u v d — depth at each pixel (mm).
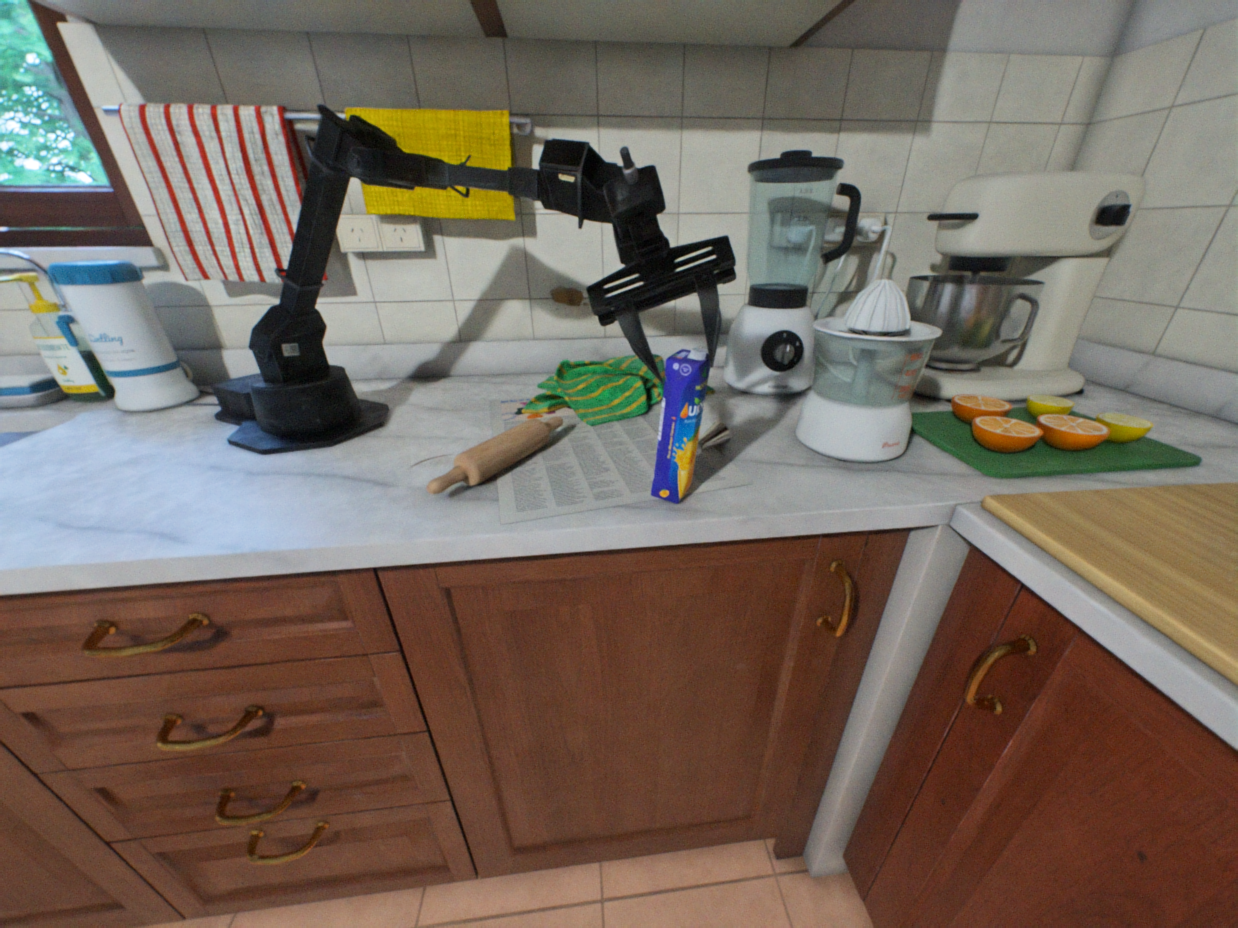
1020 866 508
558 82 785
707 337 446
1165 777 375
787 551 576
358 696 610
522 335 969
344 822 732
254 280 807
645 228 441
